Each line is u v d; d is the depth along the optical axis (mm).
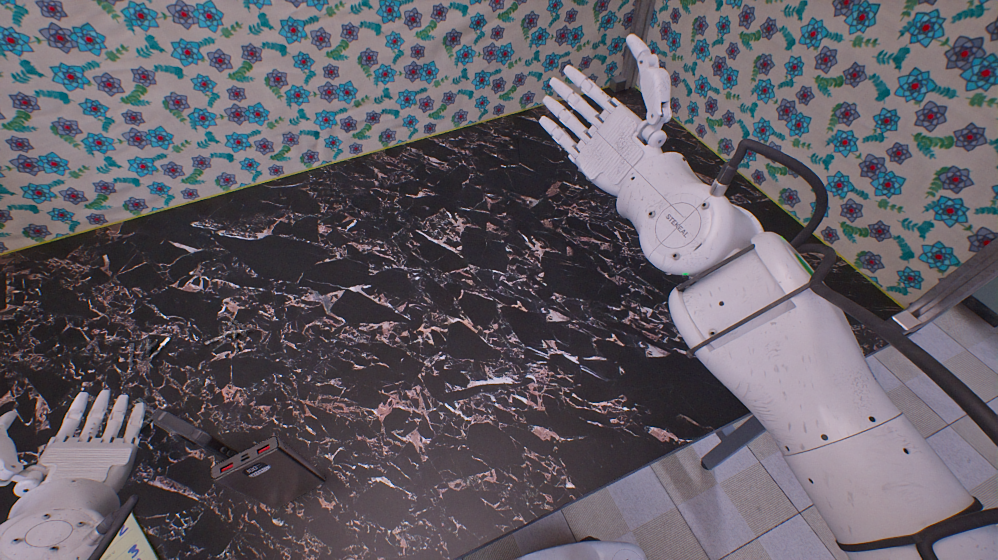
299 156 930
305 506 559
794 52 726
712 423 605
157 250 833
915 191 635
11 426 635
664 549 1214
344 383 658
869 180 686
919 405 1428
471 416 622
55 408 650
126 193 847
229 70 765
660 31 977
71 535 357
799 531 1229
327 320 726
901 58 598
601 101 493
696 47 902
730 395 627
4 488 584
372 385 655
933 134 594
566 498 555
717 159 937
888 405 291
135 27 674
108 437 518
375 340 700
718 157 941
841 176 723
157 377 674
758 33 771
